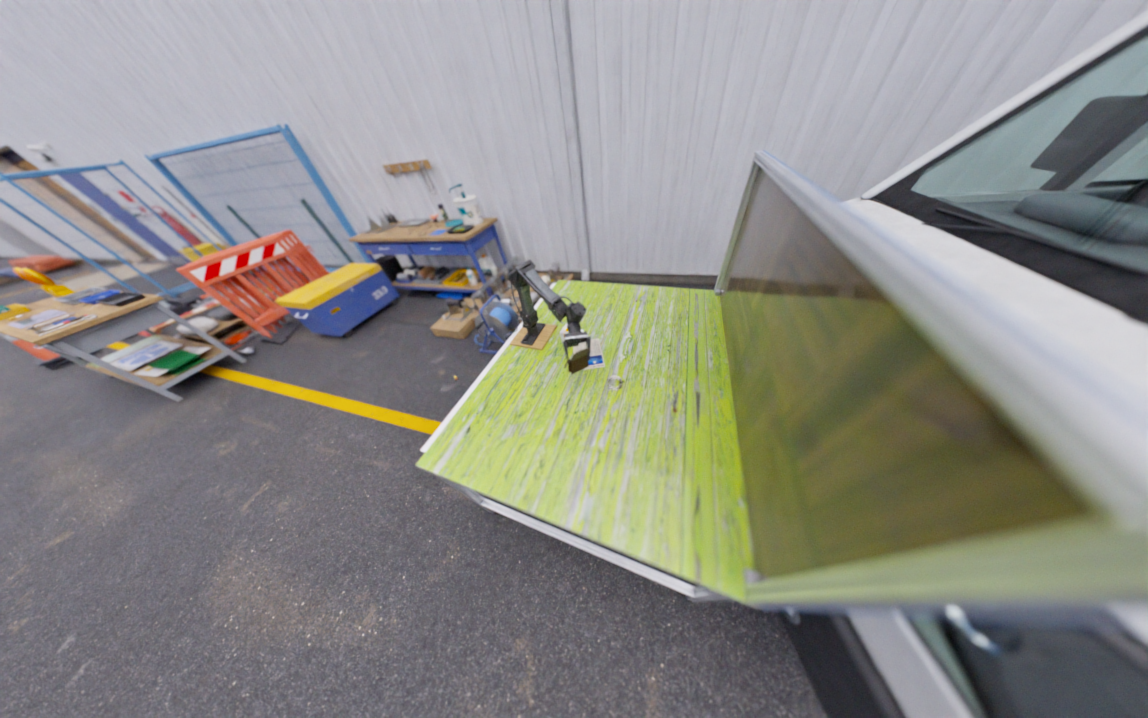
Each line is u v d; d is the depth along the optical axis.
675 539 0.677
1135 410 0.163
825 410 0.450
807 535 0.449
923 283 0.283
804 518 0.463
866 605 0.311
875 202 1.234
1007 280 0.703
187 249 5.026
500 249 3.189
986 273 0.741
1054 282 0.666
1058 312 0.602
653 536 0.687
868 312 0.387
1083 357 0.526
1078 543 0.159
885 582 0.280
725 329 1.243
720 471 0.789
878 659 0.558
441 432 1.010
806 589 0.400
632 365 1.161
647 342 1.265
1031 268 0.713
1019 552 0.183
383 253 3.071
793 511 0.499
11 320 2.212
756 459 0.695
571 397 1.066
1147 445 0.151
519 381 1.167
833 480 0.407
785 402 0.588
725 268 1.406
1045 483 0.194
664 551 0.662
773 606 0.507
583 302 1.611
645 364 1.157
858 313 0.407
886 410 0.334
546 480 0.828
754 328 0.855
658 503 0.744
